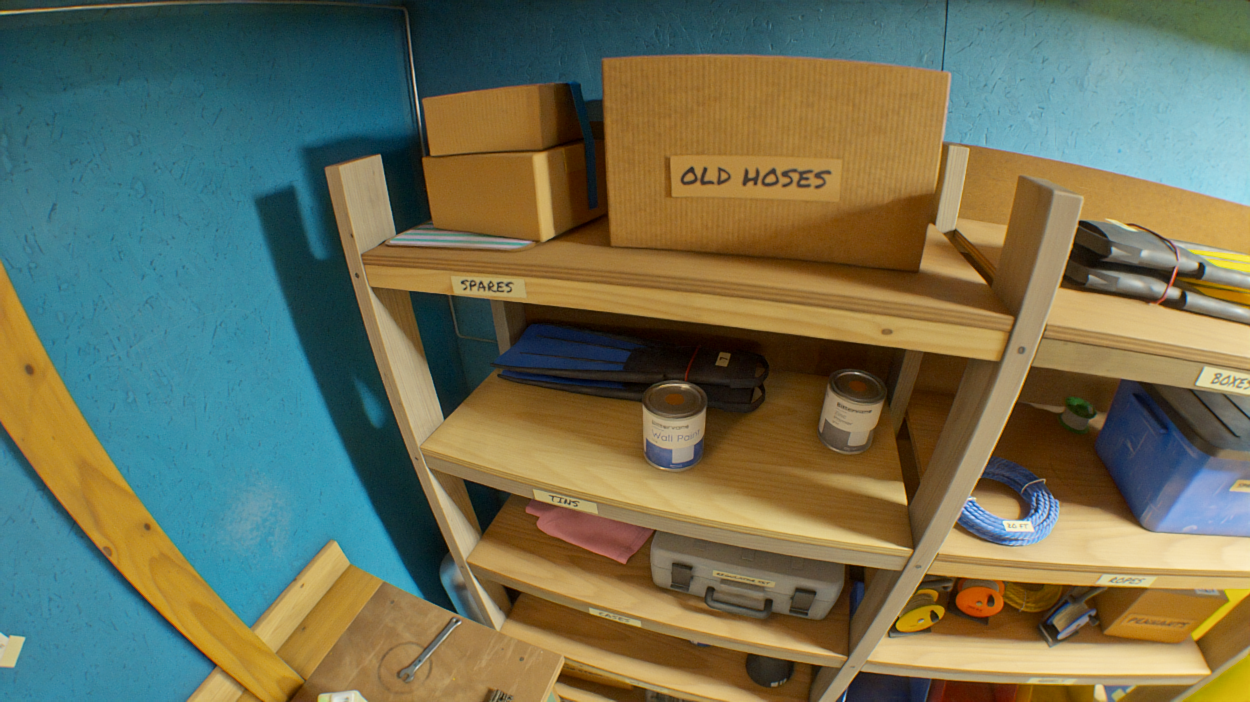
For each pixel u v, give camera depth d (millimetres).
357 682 771
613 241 622
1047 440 777
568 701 1391
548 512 1143
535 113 591
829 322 502
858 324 491
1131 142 635
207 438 695
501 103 596
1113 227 440
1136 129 620
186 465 653
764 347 1048
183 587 532
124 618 511
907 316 467
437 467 881
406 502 1274
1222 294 444
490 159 623
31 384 339
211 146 634
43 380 353
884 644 806
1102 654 657
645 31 870
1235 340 355
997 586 785
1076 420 780
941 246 627
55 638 397
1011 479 696
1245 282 365
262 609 798
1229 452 413
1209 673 533
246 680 622
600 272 562
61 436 375
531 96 581
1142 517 553
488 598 1164
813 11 756
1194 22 482
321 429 968
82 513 396
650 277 545
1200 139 566
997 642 753
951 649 765
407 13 963
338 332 995
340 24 825
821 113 477
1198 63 510
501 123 609
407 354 814
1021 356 438
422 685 784
